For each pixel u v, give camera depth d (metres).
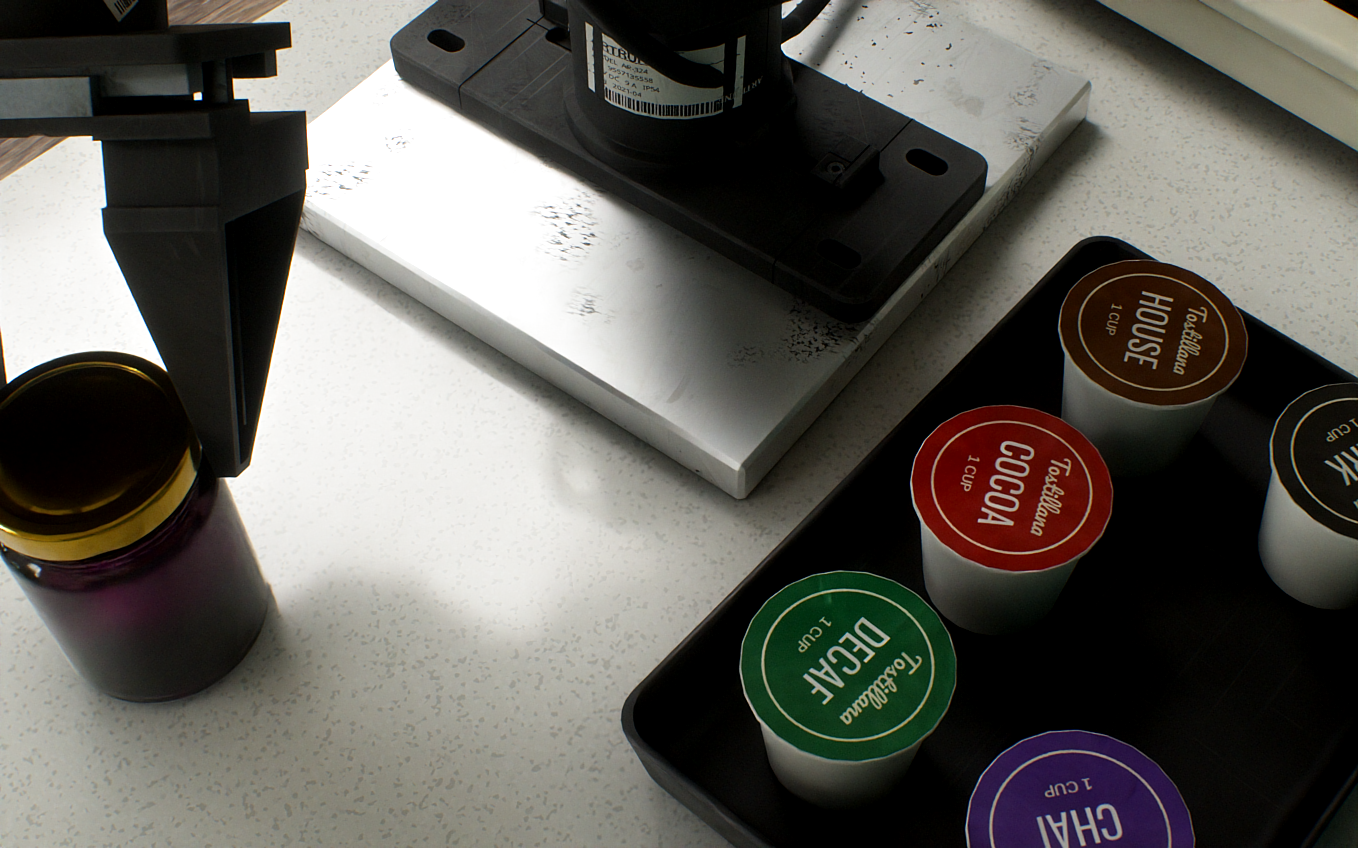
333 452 0.514
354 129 0.568
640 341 0.514
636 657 0.472
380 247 0.539
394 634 0.478
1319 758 0.445
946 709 0.406
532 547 0.493
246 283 0.427
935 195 0.532
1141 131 0.584
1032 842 0.386
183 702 0.466
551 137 0.550
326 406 0.524
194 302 0.378
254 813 0.447
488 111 0.563
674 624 0.477
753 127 0.534
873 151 0.531
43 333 0.543
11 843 0.443
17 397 0.423
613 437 0.515
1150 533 0.487
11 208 0.576
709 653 0.451
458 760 0.455
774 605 0.424
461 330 0.540
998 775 0.396
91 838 0.444
